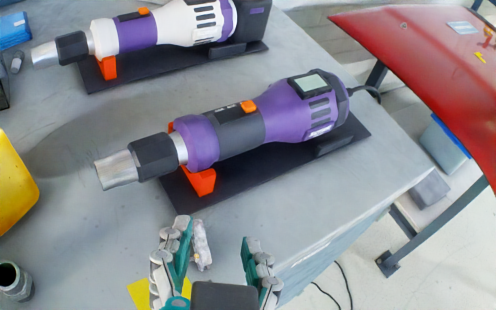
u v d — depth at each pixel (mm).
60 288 320
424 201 1292
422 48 951
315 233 426
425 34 1004
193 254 367
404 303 1333
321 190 468
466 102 836
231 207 425
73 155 421
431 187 1338
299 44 674
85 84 488
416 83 861
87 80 494
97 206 387
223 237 399
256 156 470
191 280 360
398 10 1074
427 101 838
